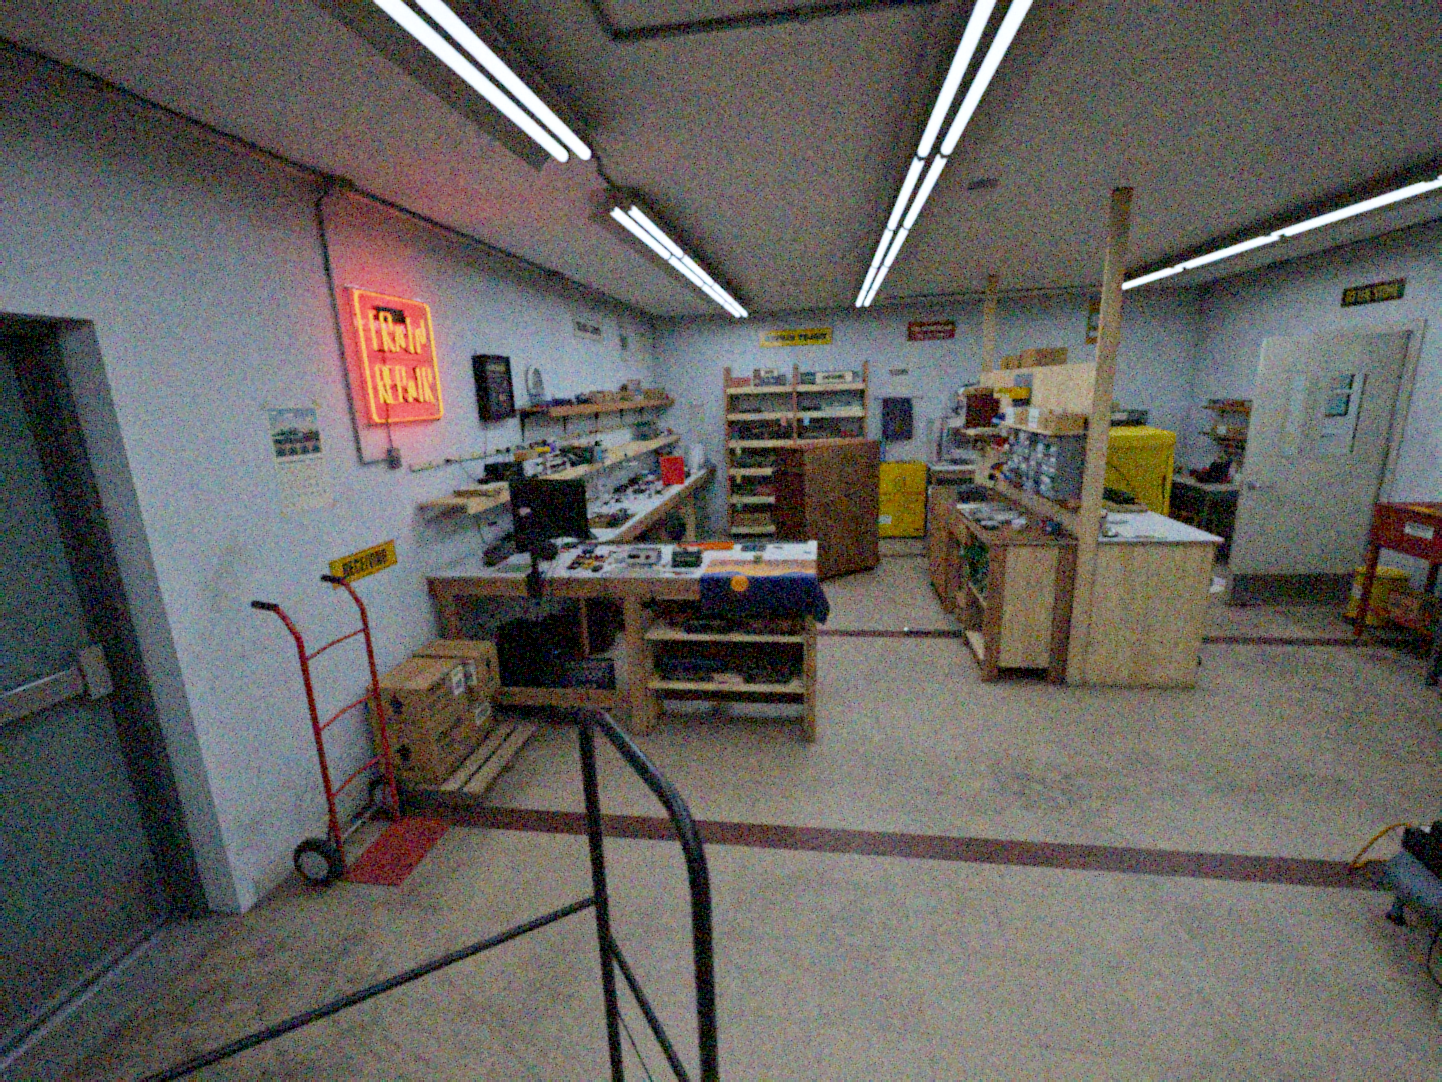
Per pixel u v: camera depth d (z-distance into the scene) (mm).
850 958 2195
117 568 2183
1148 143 2762
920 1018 1979
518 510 3795
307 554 2804
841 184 3161
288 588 2705
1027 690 4034
